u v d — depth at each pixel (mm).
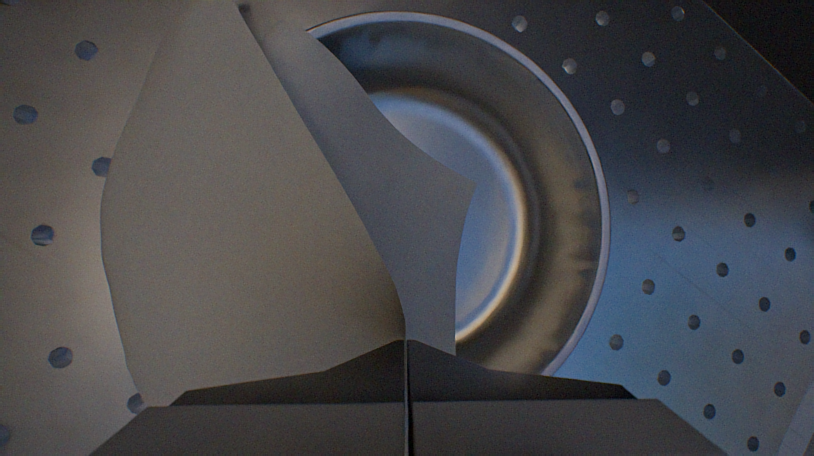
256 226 129
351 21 156
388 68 203
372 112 183
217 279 135
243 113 132
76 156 201
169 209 139
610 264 259
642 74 271
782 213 289
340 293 121
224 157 134
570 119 175
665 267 267
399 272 181
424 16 162
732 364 274
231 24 138
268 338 134
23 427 191
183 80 143
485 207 233
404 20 161
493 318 225
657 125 271
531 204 230
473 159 233
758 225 284
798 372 285
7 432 199
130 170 147
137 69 208
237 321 135
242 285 133
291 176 122
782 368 282
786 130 294
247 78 133
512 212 235
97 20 206
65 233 198
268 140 127
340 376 65
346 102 167
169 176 140
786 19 261
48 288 195
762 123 290
